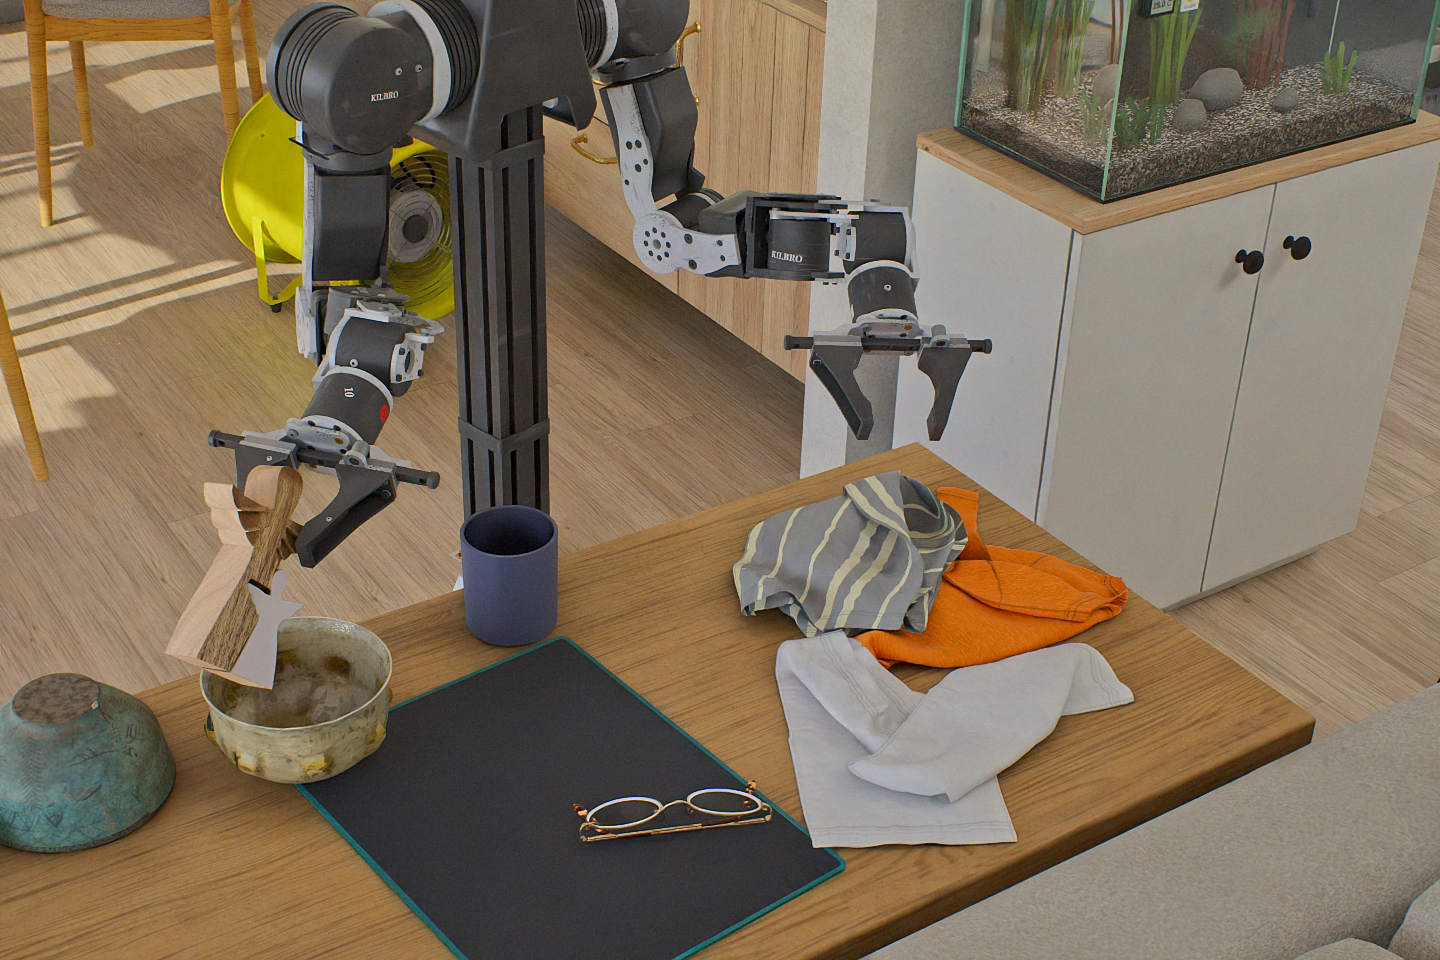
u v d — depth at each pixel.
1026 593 1.689
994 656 1.626
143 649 2.889
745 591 1.683
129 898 1.366
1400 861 1.383
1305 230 2.727
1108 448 2.699
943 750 1.516
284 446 1.444
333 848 1.417
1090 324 2.560
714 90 3.279
